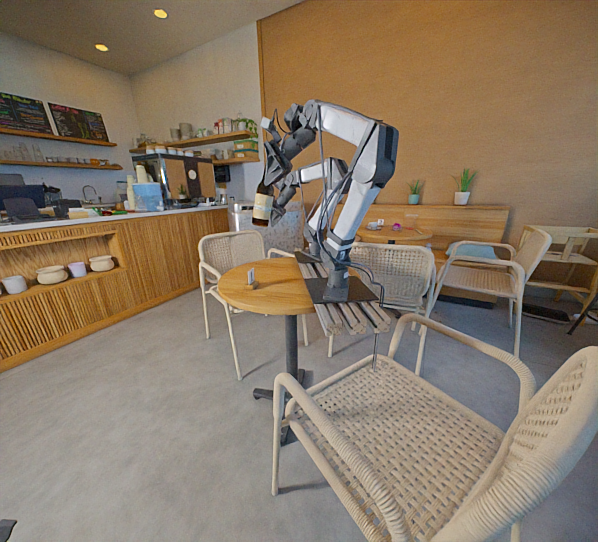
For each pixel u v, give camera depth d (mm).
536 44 1950
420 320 827
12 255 1648
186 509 867
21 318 1591
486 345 679
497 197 2358
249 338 1855
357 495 539
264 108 3221
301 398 521
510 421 1164
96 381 1464
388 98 2538
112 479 963
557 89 1969
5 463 1028
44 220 1677
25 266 1710
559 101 1983
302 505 872
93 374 1521
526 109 2086
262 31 2945
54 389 1411
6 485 950
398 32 2338
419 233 1880
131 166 4536
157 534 806
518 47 2001
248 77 3211
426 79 2344
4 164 3199
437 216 2523
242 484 938
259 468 990
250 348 1738
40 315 1671
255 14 2832
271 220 1175
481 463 596
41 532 816
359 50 2532
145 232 2209
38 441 1117
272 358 1631
